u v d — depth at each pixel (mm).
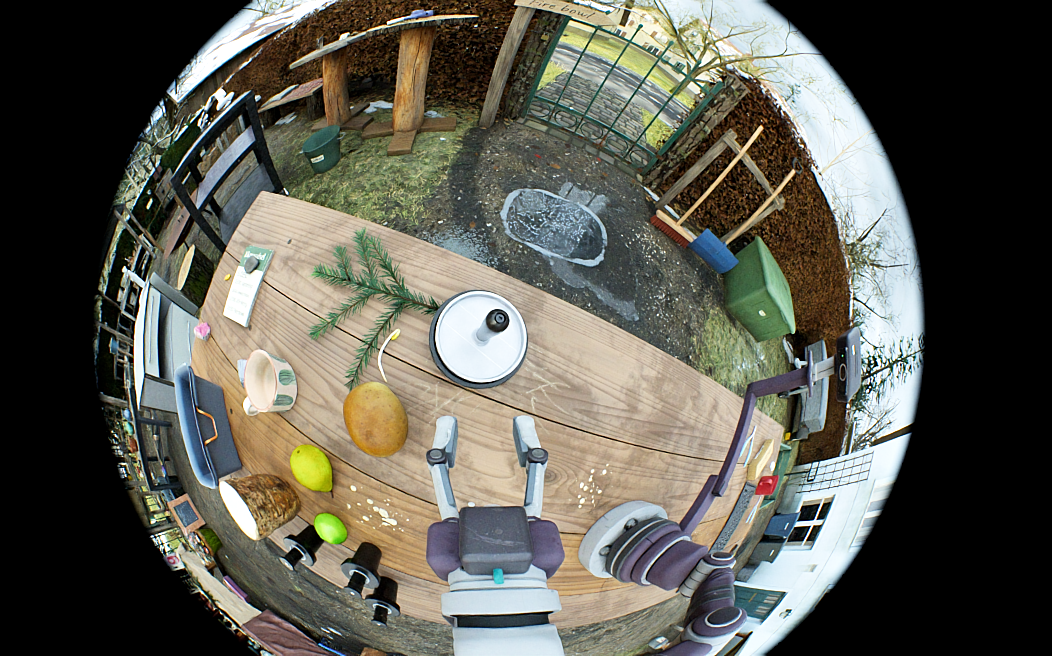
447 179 1342
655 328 1388
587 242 1420
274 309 324
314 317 342
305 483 223
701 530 381
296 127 1247
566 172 1544
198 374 216
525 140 1562
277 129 1199
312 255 362
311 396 314
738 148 761
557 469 367
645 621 750
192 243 708
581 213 1469
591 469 377
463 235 1273
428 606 238
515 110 1505
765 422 518
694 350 1431
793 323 1174
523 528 71
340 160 1243
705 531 382
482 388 357
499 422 369
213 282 276
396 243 399
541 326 416
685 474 408
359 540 264
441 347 347
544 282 1300
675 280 1525
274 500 180
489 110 1370
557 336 417
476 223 1304
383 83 1572
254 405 223
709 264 1677
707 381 471
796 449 1853
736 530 400
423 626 606
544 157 1544
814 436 1491
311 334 330
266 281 328
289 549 141
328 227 379
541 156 1541
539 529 89
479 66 1207
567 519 348
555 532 87
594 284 1360
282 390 258
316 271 357
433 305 380
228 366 266
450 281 403
